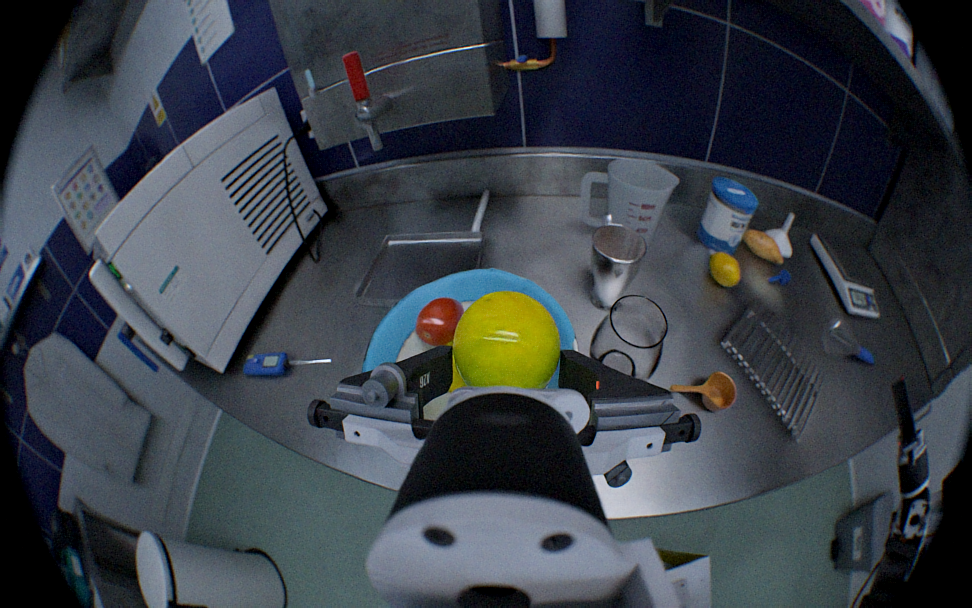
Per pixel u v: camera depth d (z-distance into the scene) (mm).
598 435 99
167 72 337
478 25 253
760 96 330
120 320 641
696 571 385
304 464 1137
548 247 521
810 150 343
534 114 529
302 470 1116
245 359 452
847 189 333
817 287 352
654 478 259
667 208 561
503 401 80
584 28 369
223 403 388
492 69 315
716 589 527
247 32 348
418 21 252
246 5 287
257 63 426
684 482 246
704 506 219
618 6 317
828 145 299
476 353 168
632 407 109
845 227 385
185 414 1048
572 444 69
